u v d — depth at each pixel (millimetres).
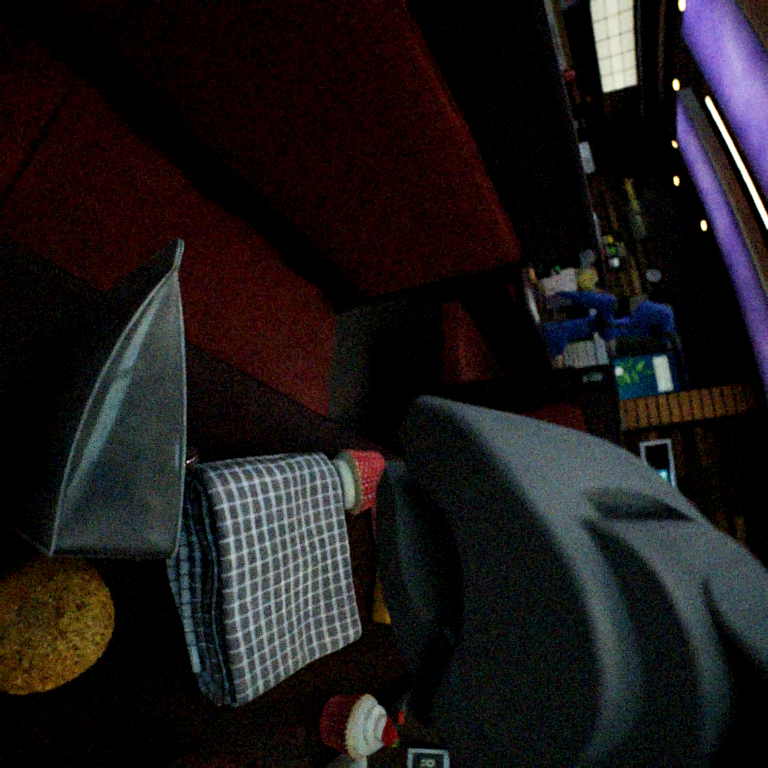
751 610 77
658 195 7714
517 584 94
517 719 84
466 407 146
